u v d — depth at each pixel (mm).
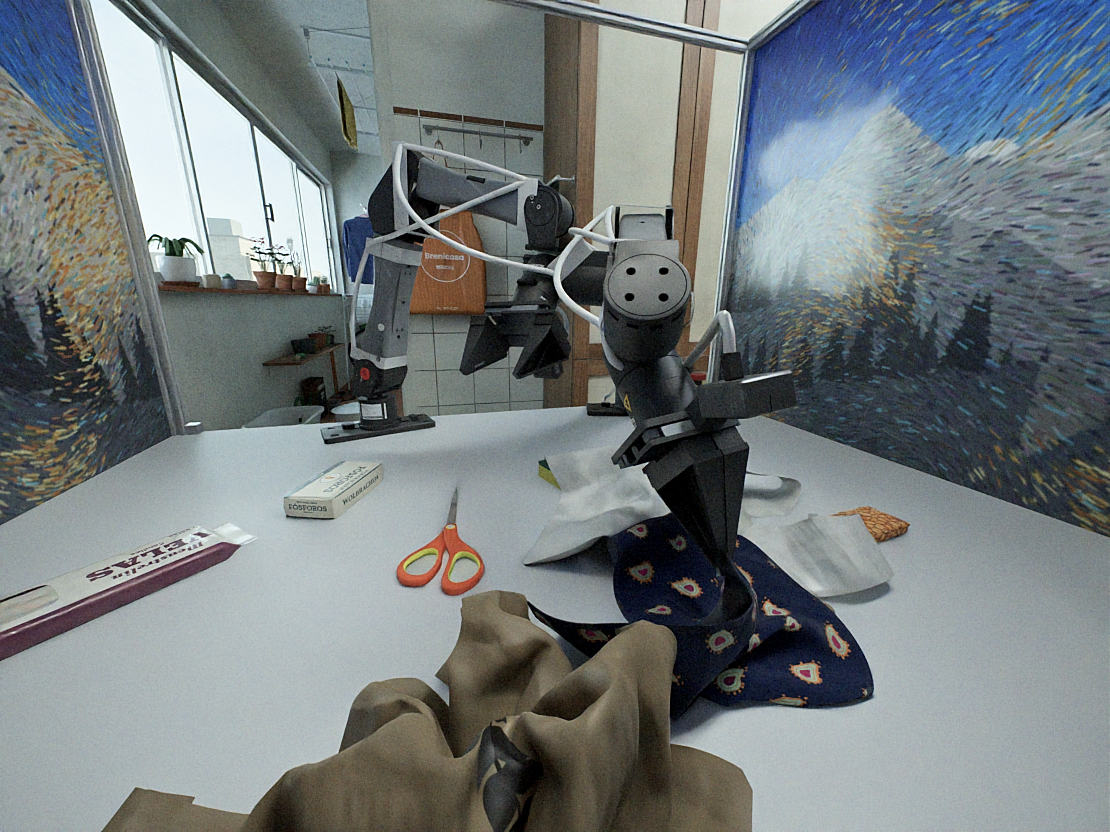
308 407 2791
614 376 360
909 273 605
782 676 263
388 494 516
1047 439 480
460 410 1723
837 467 617
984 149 518
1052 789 212
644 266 289
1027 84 479
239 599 335
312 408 2797
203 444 684
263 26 2574
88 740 229
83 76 589
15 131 486
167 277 1795
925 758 224
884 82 623
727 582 309
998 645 299
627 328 286
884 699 257
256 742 228
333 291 4942
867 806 203
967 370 547
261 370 2671
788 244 804
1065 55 451
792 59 772
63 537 419
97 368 576
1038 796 209
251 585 351
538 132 1545
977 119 523
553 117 1415
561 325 542
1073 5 444
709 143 1294
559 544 369
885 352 643
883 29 621
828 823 196
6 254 465
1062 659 289
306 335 3565
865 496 526
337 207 4853
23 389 474
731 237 943
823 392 750
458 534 430
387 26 1351
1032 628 315
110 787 208
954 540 430
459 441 711
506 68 1467
